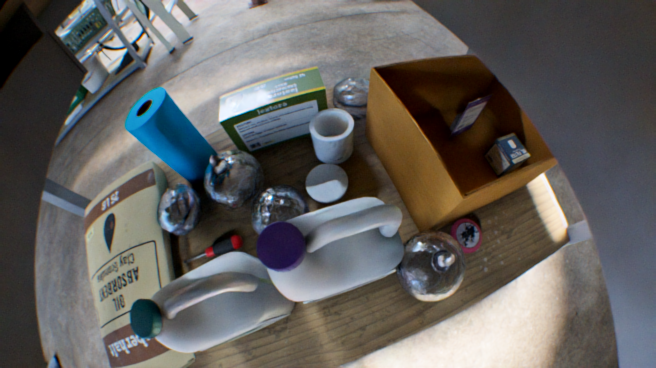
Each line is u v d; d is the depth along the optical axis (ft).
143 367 1.209
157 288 1.352
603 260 0.234
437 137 1.920
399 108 1.178
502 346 2.281
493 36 0.255
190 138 1.365
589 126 0.191
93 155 2.700
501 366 2.230
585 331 2.312
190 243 1.672
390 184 1.823
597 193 0.218
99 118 2.932
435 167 1.143
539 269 2.485
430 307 1.635
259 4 3.666
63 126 2.637
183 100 2.912
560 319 2.352
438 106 1.877
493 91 1.748
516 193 1.861
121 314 1.211
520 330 2.322
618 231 0.198
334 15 3.482
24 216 0.171
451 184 1.076
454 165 1.864
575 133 0.218
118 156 2.679
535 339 2.297
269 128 1.639
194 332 0.871
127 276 1.281
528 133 1.636
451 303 1.644
